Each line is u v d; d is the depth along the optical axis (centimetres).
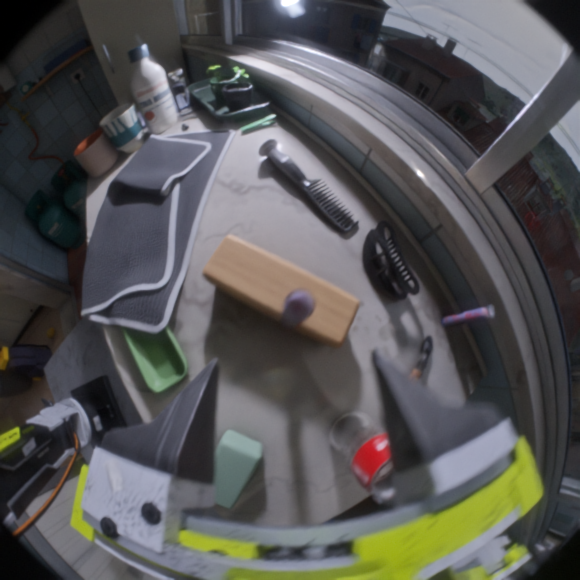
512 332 16.2
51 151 49.3
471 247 18.3
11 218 40.5
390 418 7.1
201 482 5.2
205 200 25.8
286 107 32.3
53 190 70.6
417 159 20.7
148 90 19.7
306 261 25.0
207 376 8.4
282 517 16.0
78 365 27.1
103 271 21.5
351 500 17.3
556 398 11.3
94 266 21.4
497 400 21.7
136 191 25.3
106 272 21.5
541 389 14.0
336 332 18.9
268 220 26.0
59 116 36.8
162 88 21.6
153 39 28.7
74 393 24.0
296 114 31.7
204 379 8.2
